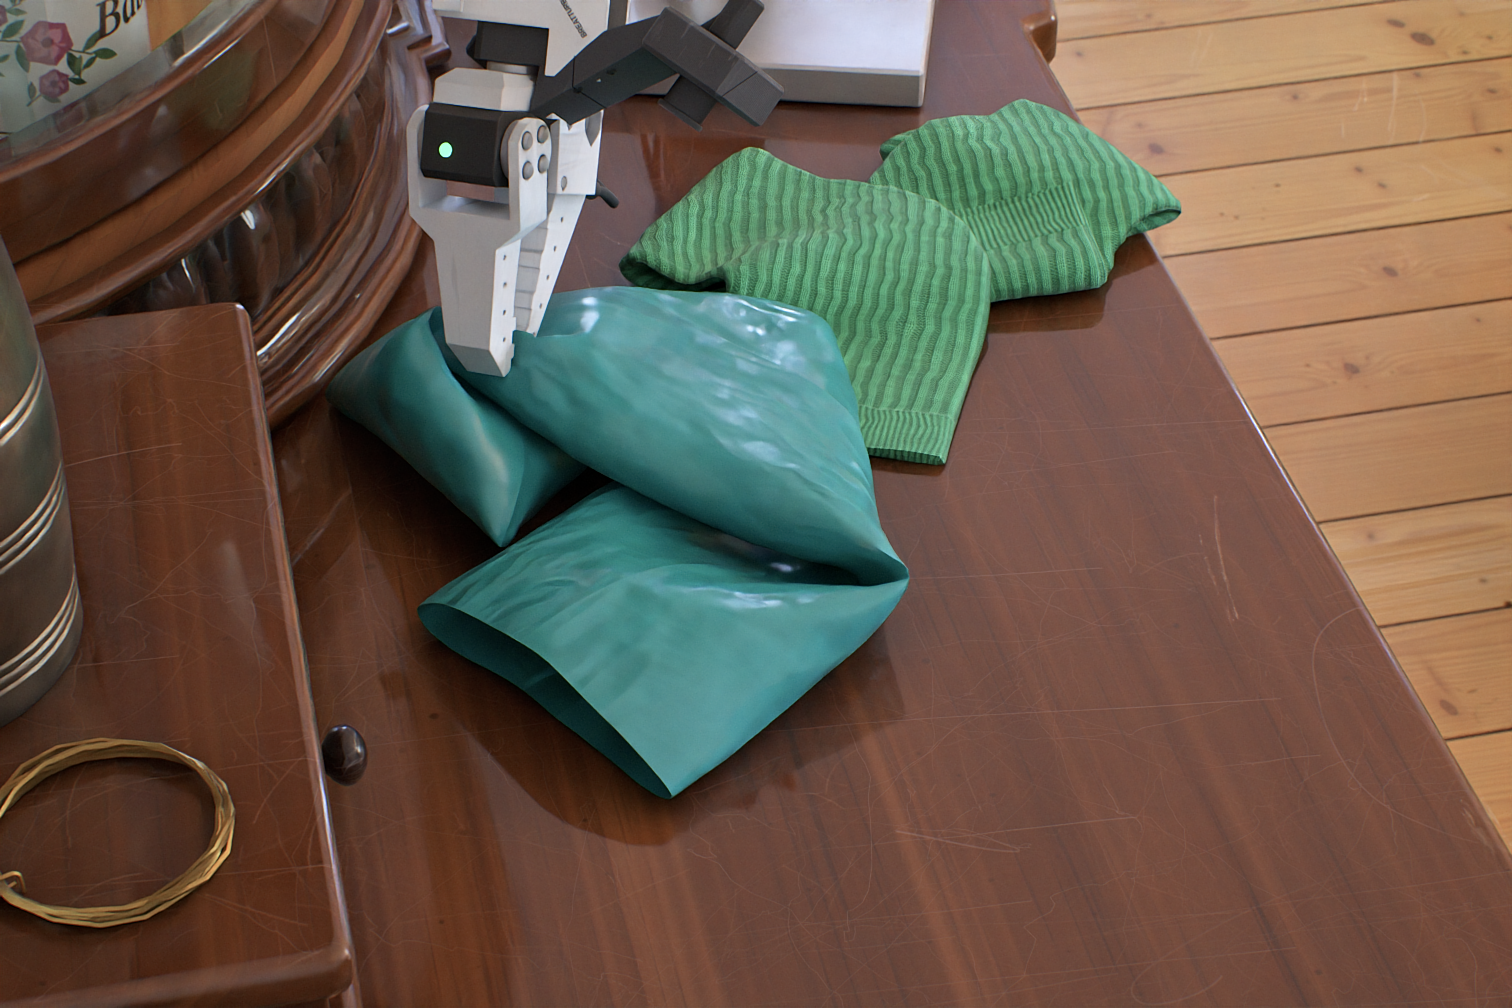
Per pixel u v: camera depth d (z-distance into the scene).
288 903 0.771
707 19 1.297
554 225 1.049
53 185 0.992
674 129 1.264
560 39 1.011
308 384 1.107
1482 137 3.240
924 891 0.921
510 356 1.043
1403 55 3.374
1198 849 0.934
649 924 0.911
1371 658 1.002
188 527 0.889
